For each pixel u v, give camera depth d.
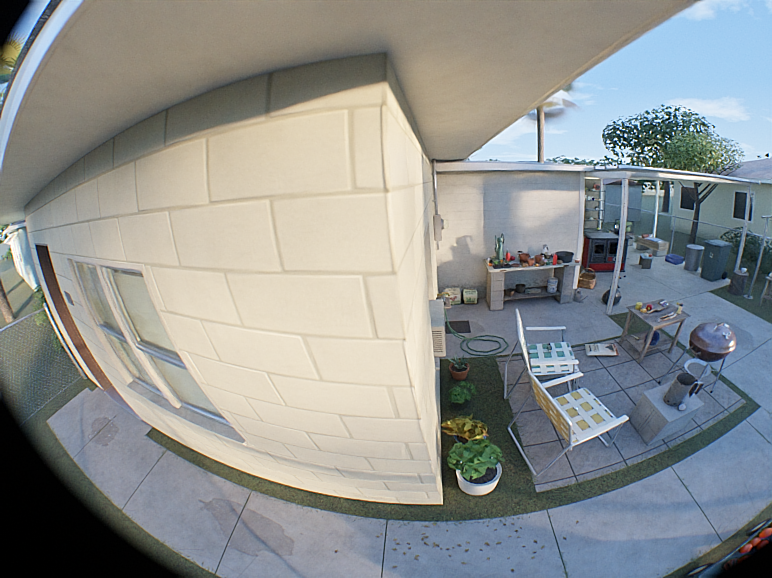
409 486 0.827
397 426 0.680
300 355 0.608
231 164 0.499
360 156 0.512
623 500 0.677
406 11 0.317
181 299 0.569
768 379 1.080
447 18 0.346
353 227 0.540
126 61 0.176
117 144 0.449
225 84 0.450
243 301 0.571
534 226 4.184
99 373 0.891
